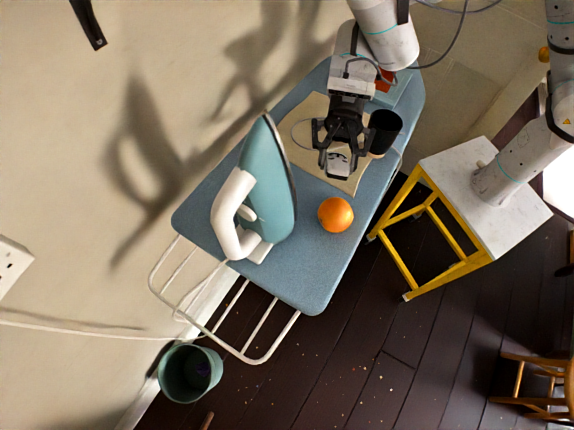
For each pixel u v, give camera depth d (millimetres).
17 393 385
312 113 709
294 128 678
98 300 527
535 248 1511
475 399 1094
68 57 273
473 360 1186
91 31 278
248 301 1299
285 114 704
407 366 1174
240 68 602
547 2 405
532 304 1330
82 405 606
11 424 384
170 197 609
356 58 473
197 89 516
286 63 779
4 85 222
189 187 660
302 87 767
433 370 1165
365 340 1231
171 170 568
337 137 522
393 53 497
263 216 421
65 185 354
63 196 358
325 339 1228
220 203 331
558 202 1704
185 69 461
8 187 274
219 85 569
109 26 298
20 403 397
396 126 583
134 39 341
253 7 524
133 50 350
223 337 1208
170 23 379
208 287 1101
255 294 1318
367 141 514
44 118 283
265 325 1247
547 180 1804
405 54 500
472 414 1060
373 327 1263
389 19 425
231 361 1158
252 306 1288
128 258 566
